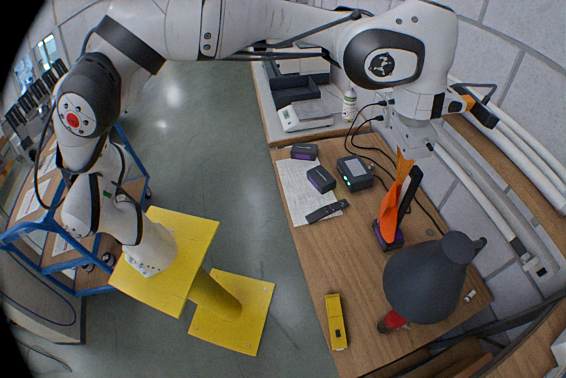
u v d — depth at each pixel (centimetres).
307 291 136.1
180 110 258.6
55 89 16.2
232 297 112.7
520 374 27.5
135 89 23.7
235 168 196.7
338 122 119.4
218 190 179.7
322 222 79.9
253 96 282.6
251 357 108.1
